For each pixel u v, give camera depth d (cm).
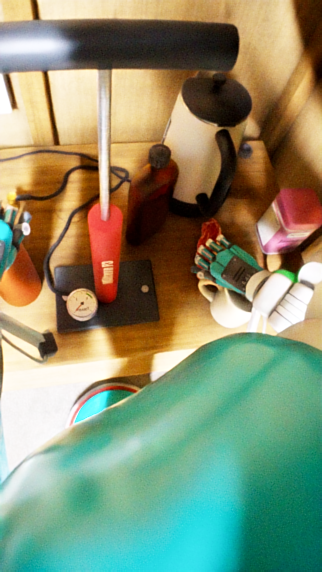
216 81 49.4
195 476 6.5
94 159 68.8
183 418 8.0
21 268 47.2
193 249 65.9
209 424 7.4
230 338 11.0
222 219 69.2
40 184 67.1
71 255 62.4
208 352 10.9
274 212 61.4
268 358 8.5
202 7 51.5
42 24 16.8
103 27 17.3
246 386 8.0
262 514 5.7
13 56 17.1
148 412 9.0
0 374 21.0
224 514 5.8
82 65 18.5
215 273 44.9
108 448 8.0
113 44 17.6
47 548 5.9
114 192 68.5
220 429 7.2
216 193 54.2
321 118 64.5
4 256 27.4
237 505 5.8
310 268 58.6
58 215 65.1
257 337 9.9
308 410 6.8
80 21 17.2
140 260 62.4
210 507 5.9
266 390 7.6
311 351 8.3
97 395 124.9
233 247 44.2
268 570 5.1
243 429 7.0
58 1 47.4
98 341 57.3
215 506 5.9
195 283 63.3
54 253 62.2
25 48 16.9
